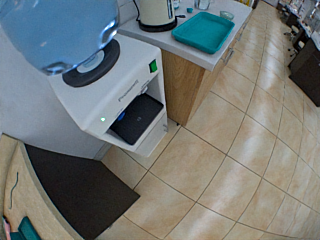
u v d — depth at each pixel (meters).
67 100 0.277
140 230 0.844
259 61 1.617
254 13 2.588
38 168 0.325
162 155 1.140
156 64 0.366
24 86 0.271
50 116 0.458
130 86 0.322
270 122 1.221
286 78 1.499
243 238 0.718
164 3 0.362
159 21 0.427
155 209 0.939
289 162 1.004
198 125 1.243
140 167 1.099
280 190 0.888
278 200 0.841
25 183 0.224
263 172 1.008
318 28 2.280
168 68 0.581
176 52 0.447
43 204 0.207
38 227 0.153
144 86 0.385
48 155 0.471
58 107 0.484
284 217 0.713
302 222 0.550
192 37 0.446
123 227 0.850
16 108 0.263
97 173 0.811
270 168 1.015
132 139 0.572
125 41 0.355
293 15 2.070
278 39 2.015
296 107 1.285
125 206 0.642
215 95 1.371
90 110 0.262
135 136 0.552
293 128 1.167
